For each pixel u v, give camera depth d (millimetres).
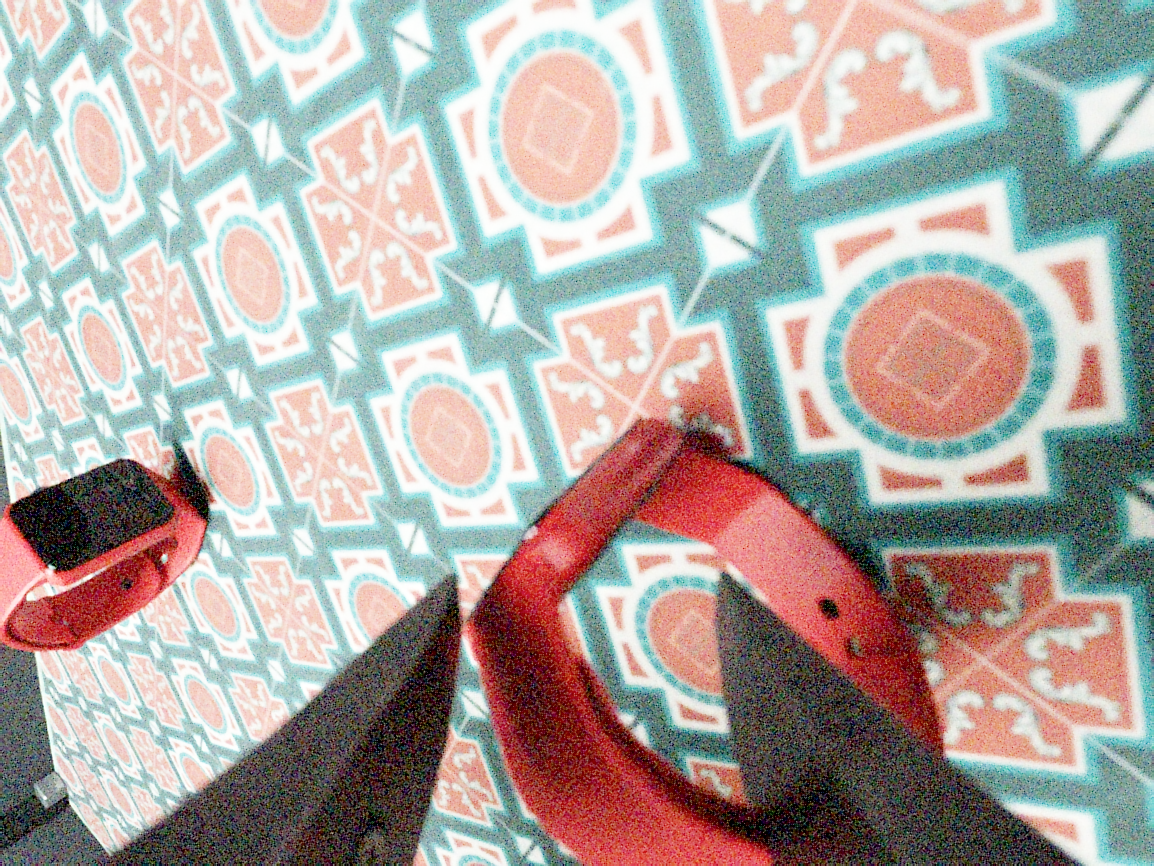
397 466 197
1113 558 109
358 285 180
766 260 123
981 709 130
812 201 116
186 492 273
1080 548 112
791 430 131
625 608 169
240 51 174
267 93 174
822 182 114
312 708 71
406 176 160
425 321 172
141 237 228
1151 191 92
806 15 107
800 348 125
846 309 119
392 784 75
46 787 578
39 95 233
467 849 251
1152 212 93
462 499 187
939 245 108
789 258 121
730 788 171
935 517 122
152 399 262
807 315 122
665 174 127
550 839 221
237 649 298
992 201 102
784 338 126
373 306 180
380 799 72
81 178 236
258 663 291
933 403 116
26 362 317
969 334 110
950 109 101
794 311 123
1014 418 110
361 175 167
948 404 115
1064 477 109
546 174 140
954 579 124
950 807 58
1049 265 101
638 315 140
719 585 99
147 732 409
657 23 119
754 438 136
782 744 74
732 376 134
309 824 58
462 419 177
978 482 117
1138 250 95
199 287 220
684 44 118
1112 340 100
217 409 239
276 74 171
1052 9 91
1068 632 117
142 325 247
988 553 120
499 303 158
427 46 145
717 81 117
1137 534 107
